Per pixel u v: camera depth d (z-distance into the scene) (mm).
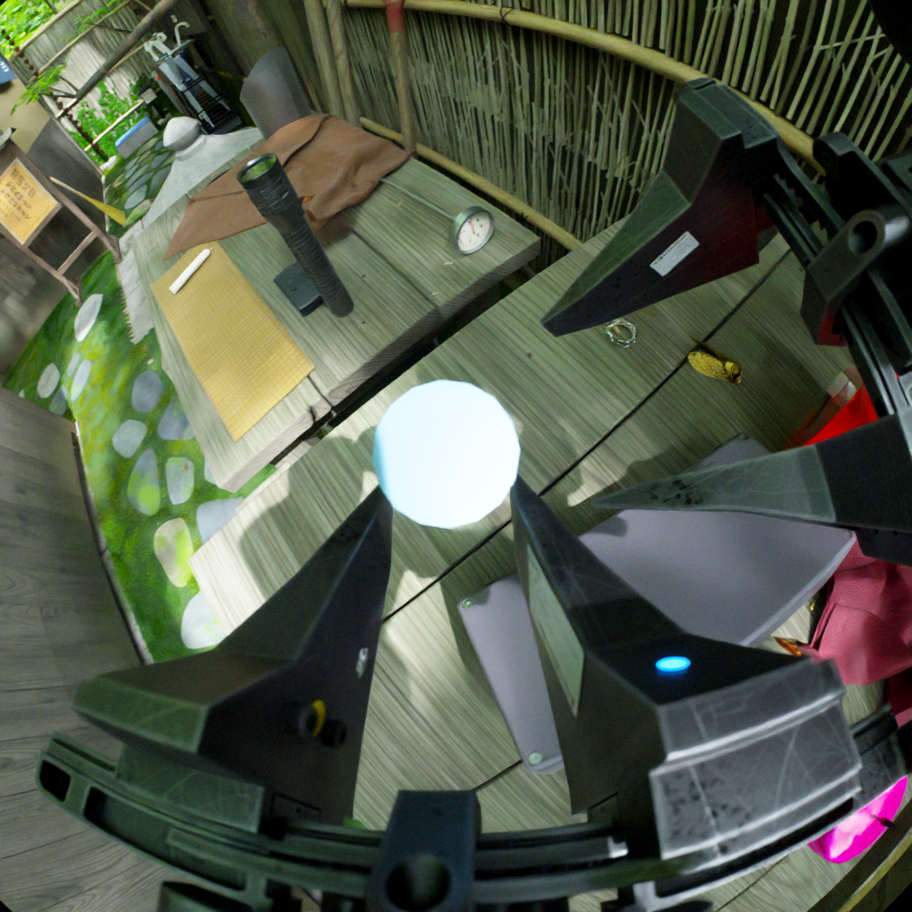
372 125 1175
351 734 75
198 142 622
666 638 53
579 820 188
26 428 1092
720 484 78
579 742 61
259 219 481
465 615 199
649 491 91
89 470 1358
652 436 252
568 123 625
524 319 288
